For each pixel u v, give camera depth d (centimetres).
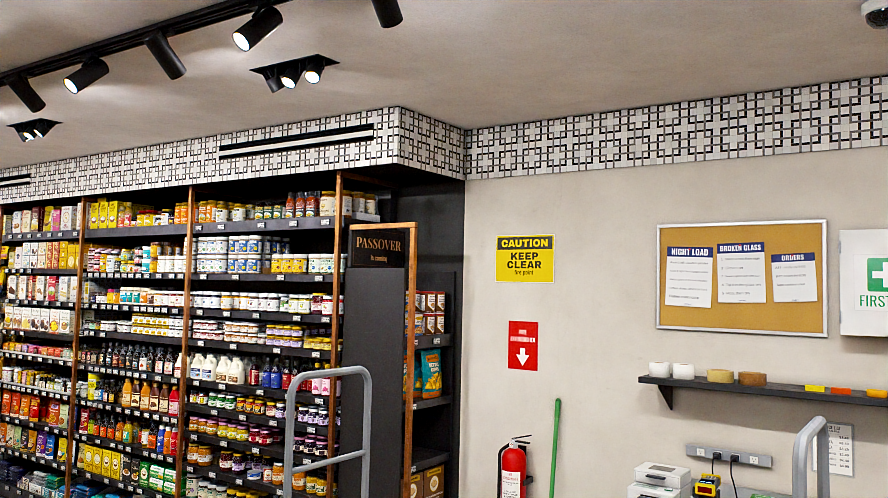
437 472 392.5
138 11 241.8
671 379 310.7
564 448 362.8
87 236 545.5
